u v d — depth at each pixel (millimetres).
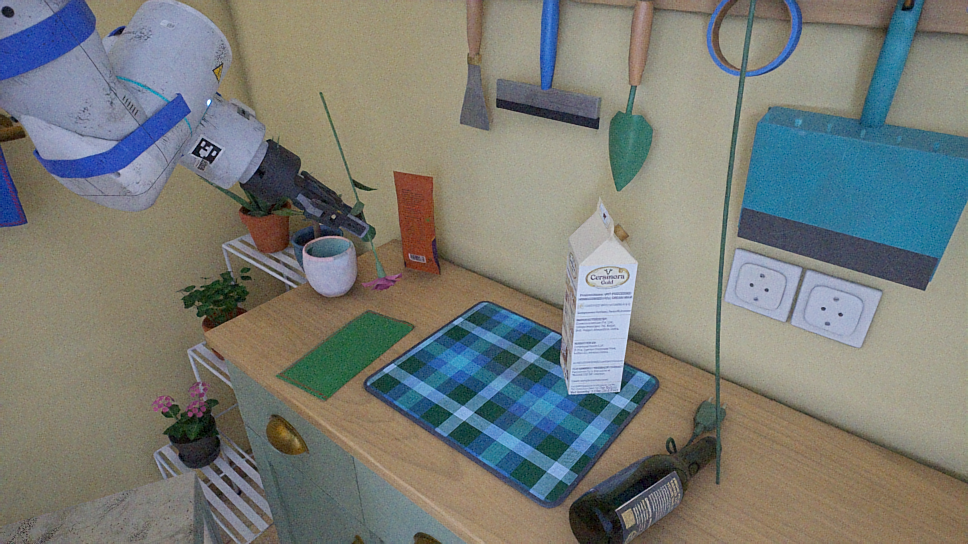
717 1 656
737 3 644
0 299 1149
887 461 721
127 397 1414
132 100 542
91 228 1234
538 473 706
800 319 750
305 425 870
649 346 934
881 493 681
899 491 683
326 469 888
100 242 1256
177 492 725
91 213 1224
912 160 555
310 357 895
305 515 1077
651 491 612
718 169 748
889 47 553
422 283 1080
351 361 888
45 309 1216
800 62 642
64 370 1283
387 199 1219
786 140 619
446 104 1004
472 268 1134
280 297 1044
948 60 563
